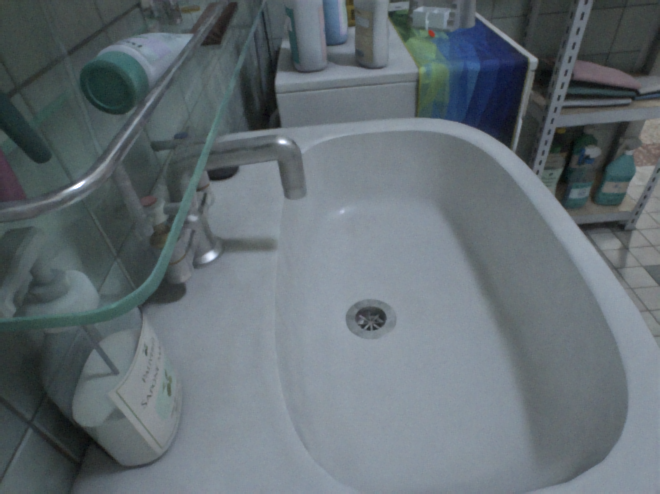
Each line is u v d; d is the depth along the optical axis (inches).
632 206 64.09
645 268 59.61
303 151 24.48
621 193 63.09
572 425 14.75
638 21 56.56
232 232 19.00
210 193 18.72
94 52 14.21
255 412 12.37
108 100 9.34
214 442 11.78
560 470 13.56
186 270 15.18
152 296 16.31
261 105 48.99
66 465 11.13
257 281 16.50
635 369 12.55
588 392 14.47
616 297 14.60
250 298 15.84
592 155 59.07
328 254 25.17
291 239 21.61
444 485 14.97
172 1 18.45
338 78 32.09
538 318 18.53
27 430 9.98
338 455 16.03
